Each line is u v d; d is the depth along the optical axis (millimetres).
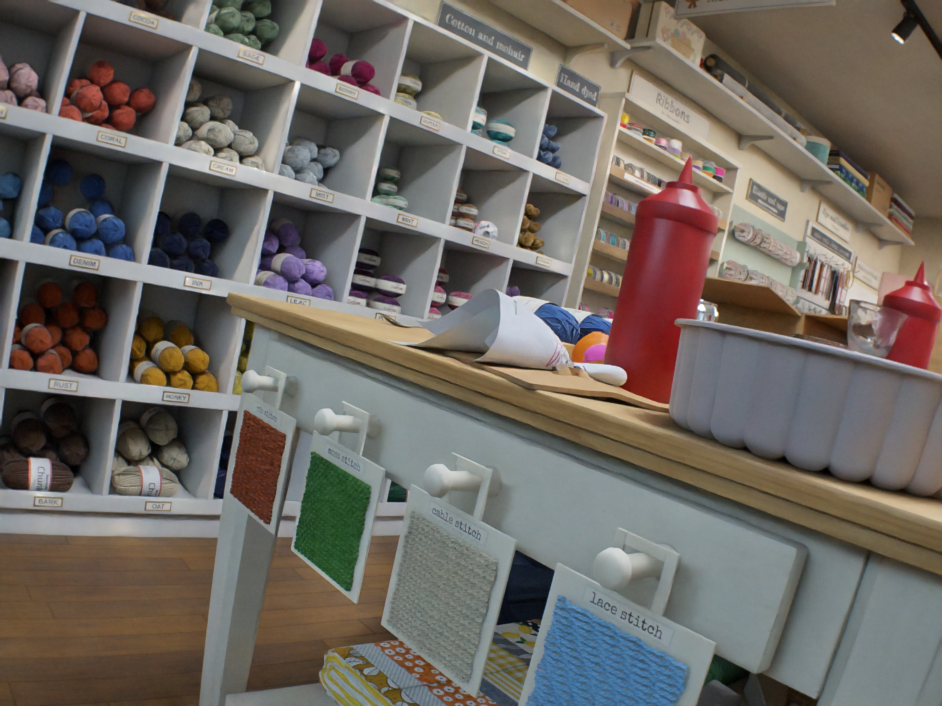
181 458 2214
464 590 553
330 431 669
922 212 5744
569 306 3310
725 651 421
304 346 880
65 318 1955
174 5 2055
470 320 662
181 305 2328
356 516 665
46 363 1803
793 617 420
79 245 1843
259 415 834
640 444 477
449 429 629
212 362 2215
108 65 1866
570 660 470
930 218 5804
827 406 405
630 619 446
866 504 364
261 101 2198
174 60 1942
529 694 498
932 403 391
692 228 686
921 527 341
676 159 3528
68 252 1755
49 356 1820
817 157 4231
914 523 344
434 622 570
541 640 497
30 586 1567
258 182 2038
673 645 422
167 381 2074
